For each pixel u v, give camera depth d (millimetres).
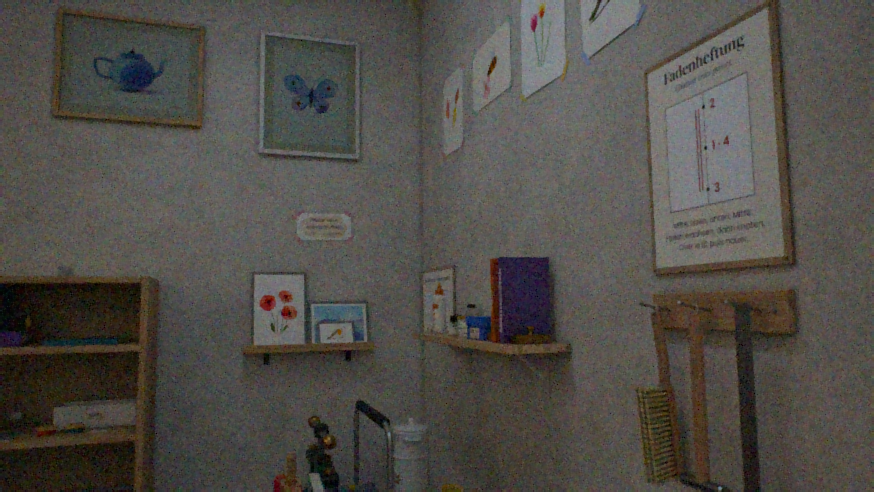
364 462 2467
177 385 2281
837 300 825
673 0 1148
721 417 1015
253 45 2491
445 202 2357
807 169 872
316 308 2458
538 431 1613
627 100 1276
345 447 2449
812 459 856
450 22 2345
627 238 1267
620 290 1286
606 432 1323
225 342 2348
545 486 1572
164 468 2241
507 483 1786
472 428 2050
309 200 2501
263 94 2463
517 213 1759
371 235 2567
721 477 1013
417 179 2655
